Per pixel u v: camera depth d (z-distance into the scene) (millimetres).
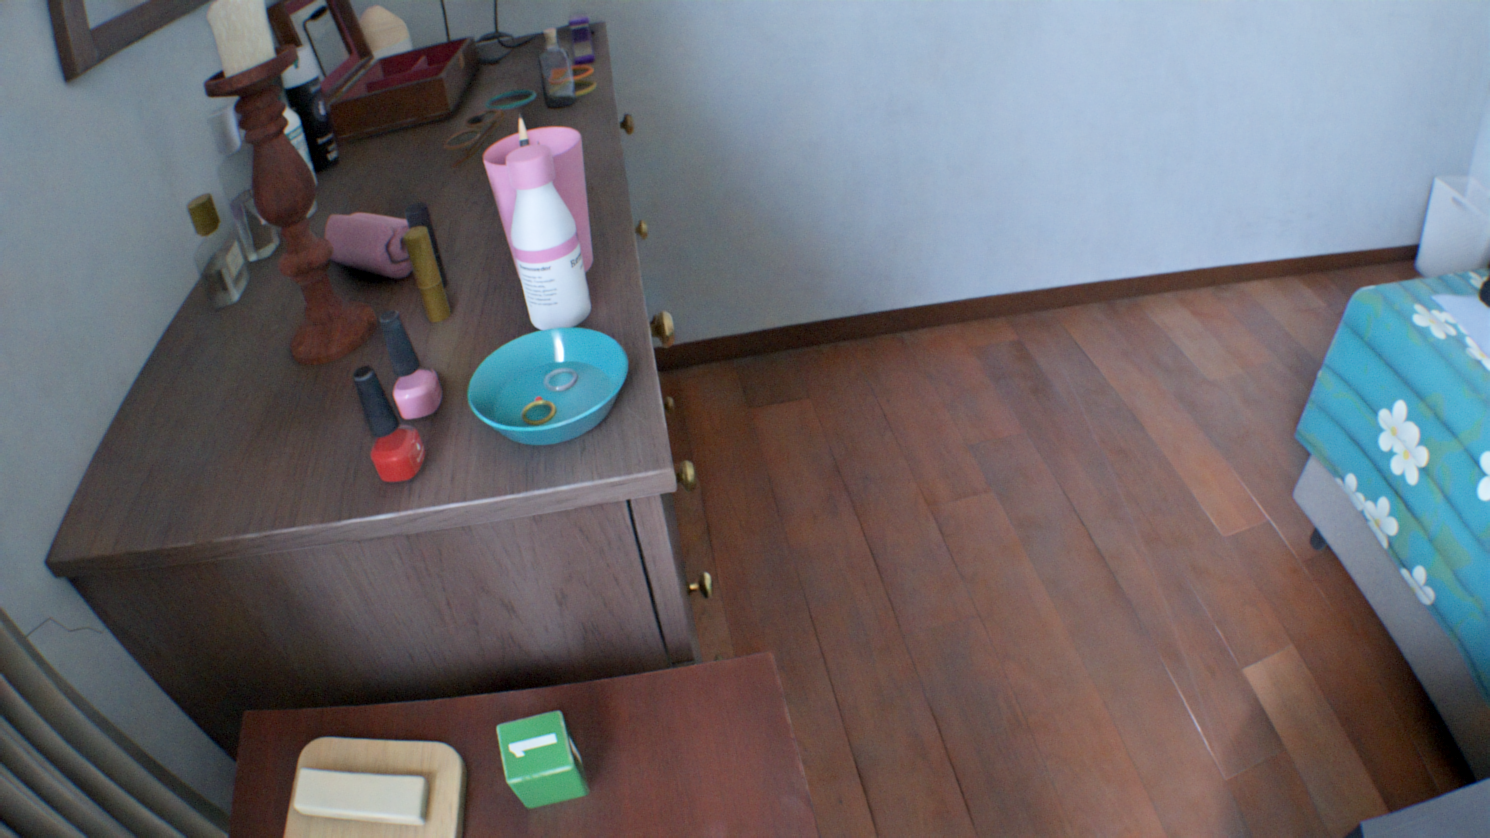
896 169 1725
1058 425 1700
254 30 406
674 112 1553
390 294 615
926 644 1301
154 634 461
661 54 1472
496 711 463
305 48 791
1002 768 1105
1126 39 1601
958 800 1071
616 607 519
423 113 960
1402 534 992
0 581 333
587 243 602
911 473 1620
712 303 1850
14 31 348
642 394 492
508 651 530
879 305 1943
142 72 564
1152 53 1631
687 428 1768
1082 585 1363
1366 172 1962
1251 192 1934
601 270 614
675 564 534
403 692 543
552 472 442
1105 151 1782
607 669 562
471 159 839
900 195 1767
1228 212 1964
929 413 1758
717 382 1887
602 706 466
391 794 390
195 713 528
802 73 1550
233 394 523
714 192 1681
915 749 1149
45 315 426
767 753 437
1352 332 1085
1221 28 1605
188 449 475
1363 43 1665
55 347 438
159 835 353
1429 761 917
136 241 570
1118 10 1552
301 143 794
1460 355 884
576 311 547
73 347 464
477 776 426
